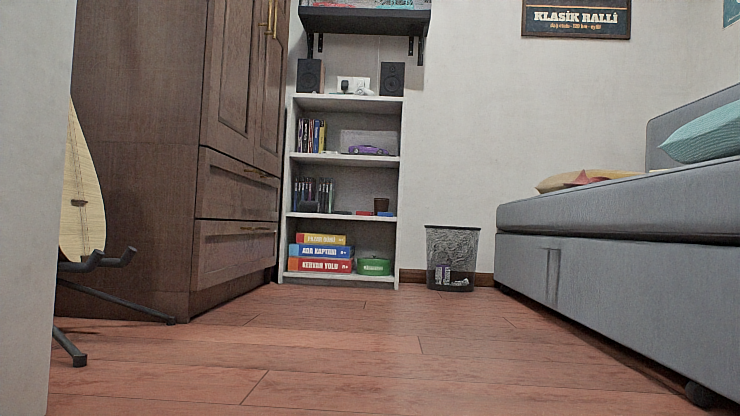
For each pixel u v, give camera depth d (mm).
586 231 1404
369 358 1098
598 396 914
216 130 1454
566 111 2641
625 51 2643
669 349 960
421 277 2620
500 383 964
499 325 1560
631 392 948
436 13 2686
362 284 2352
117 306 1367
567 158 2631
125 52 1395
